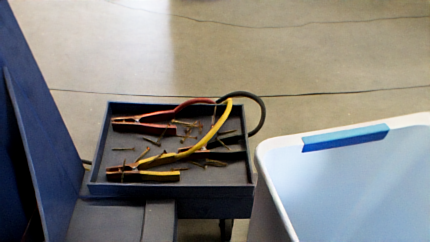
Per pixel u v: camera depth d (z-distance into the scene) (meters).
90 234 0.527
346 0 1.482
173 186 0.552
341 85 1.120
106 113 0.667
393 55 1.217
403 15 1.383
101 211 0.557
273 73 1.171
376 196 0.521
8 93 0.414
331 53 1.241
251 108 1.050
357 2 1.467
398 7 1.423
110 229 0.534
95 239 0.521
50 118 0.476
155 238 0.519
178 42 1.288
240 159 0.632
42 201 0.446
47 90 0.474
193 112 0.710
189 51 1.252
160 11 1.428
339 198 0.522
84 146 0.918
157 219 0.543
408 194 0.472
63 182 0.513
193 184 0.554
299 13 1.429
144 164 0.599
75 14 1.370
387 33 1.309
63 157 0.512
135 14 1.403
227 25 1.374
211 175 0.603
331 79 1.143
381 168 0.485
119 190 0.559
